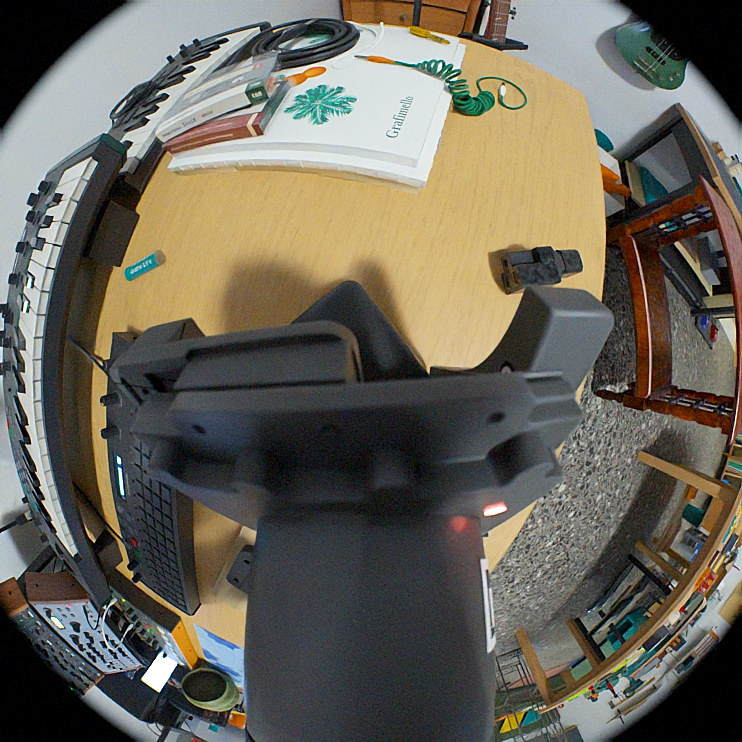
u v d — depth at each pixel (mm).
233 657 210
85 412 182
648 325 537
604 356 887
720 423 234
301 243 164
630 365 883
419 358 167
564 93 136
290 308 167
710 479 502
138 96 98
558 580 983
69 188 69
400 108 123
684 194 306
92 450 186
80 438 186
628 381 889
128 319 172
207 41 100
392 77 119
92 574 115
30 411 83
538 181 153
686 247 601
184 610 169
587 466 925
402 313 165
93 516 198
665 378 597
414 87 120
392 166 137
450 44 110
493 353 66
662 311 579
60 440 112
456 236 160
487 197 157
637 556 971
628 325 869
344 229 162
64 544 98
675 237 429
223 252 165
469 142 153
